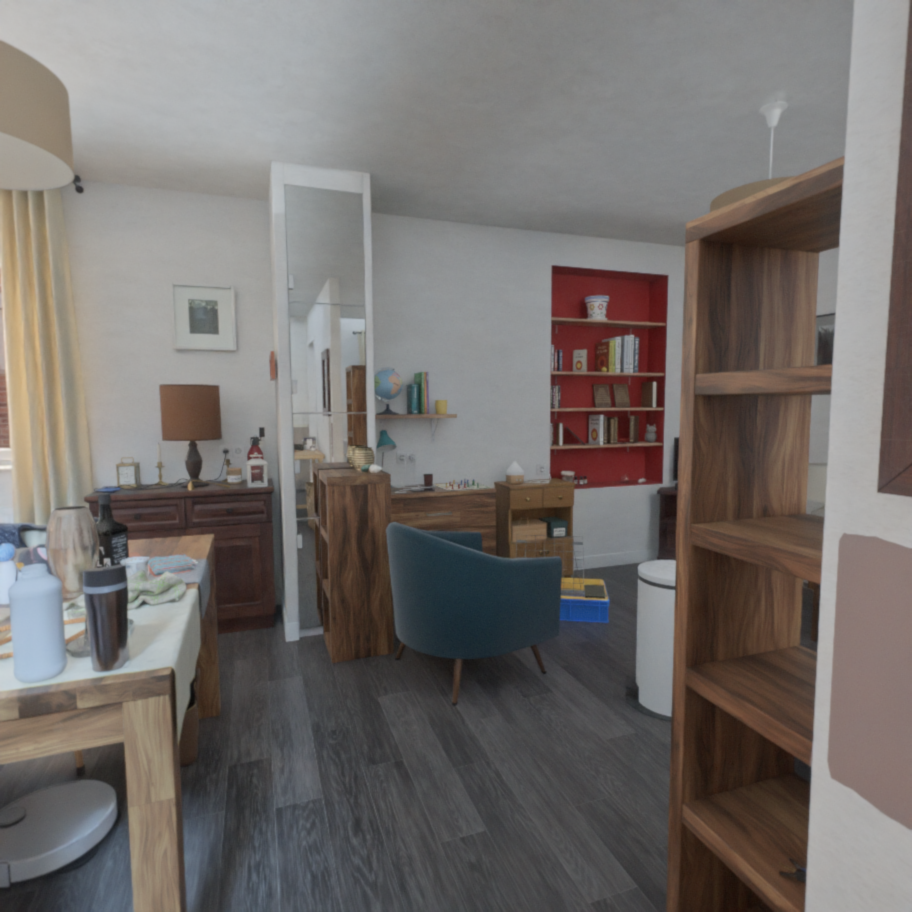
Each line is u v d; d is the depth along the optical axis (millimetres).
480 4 1823
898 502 708
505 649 2543
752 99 2402
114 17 1881
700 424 1222
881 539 729
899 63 691
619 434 4850
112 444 3374
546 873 1602
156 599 1587
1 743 1084
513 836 1739
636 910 1486
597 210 3751
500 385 4184
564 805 1872
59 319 3030
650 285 4811
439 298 3973
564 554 4157
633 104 2433
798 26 1943
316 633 3273
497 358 4158
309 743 2222
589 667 2849
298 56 2089
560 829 1767
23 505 3060
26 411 3107
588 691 2611
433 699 2547
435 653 2525
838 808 799
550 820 1805
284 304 3040
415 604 2542
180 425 3146
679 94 2358
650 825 1783
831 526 791
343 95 2350
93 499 2973
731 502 1270
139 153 2883
